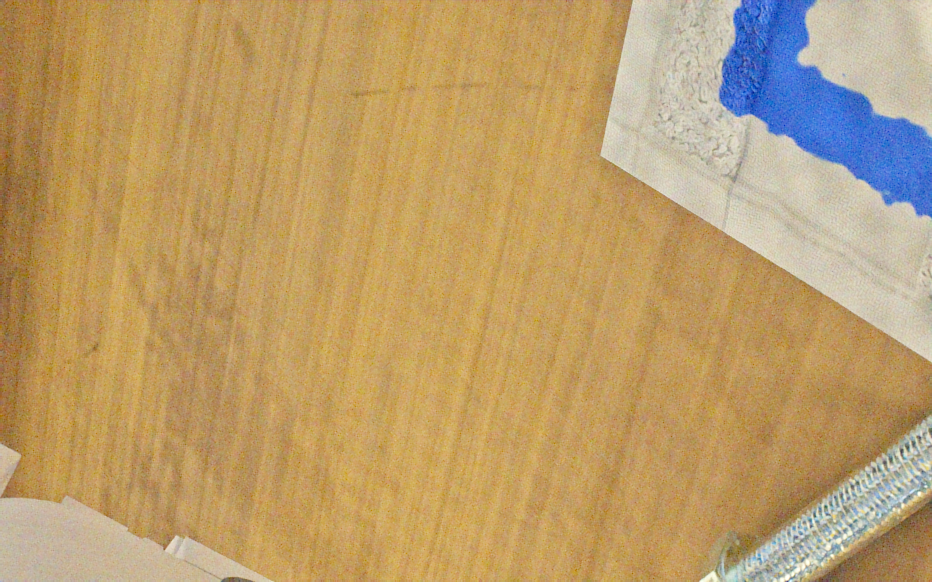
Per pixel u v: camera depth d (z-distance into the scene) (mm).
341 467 520
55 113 569
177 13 520
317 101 491
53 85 567
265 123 507
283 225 512
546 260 452
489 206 460
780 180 396
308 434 526
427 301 482
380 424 505
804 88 387
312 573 540
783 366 413
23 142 584
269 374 531
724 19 396
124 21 537
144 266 558
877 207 382
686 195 414
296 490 536
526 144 447
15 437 628
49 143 575
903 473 383
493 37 446
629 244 434
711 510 437
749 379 420
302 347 519
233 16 505
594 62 428
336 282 503
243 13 502
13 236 600
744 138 400
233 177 521
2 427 632
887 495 387
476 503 488
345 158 490
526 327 461
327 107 489
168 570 119
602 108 429
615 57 423
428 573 507
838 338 402
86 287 580
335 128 489
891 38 371
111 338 578
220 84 515
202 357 550
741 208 405
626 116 419
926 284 379
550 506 471
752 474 426
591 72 429
